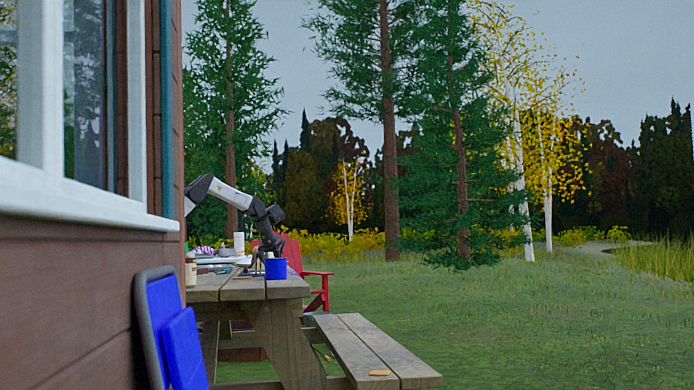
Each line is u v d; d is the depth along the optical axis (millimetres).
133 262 1096
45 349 649
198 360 1348
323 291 5848
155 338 1086
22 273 592
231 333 3345
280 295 1942
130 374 1050
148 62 1446
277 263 2302
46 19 779
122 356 995
